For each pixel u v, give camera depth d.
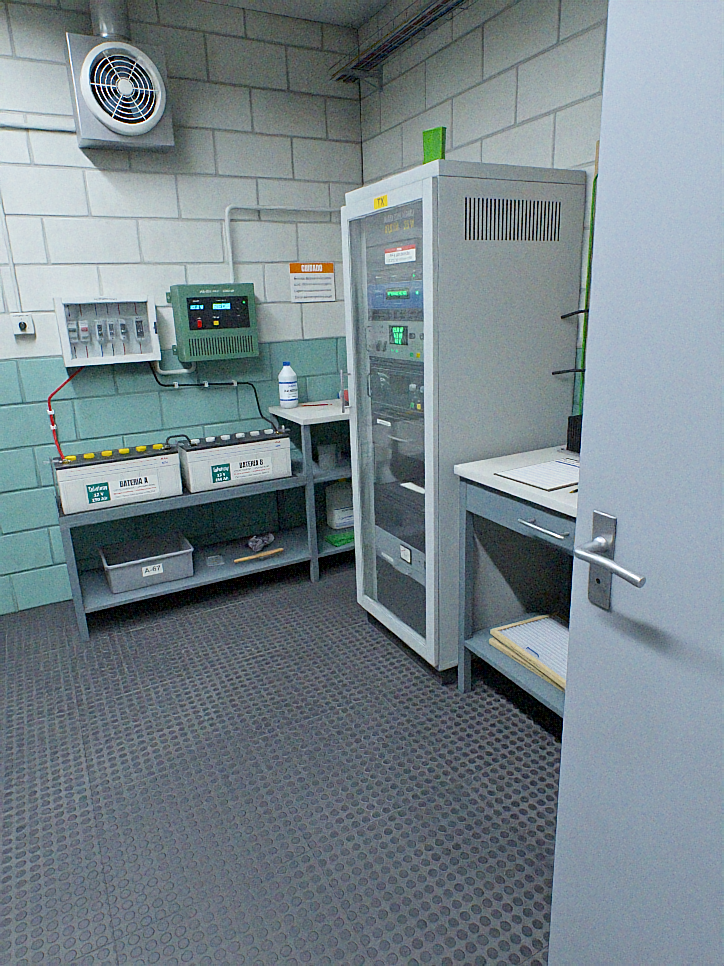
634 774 0.964
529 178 1.962
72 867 1.620
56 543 3.034
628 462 0.881
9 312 2.727
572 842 1.127
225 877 1.574
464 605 2.161
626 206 0.819
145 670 2.492
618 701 0.970
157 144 2.694
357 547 2.670
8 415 2.813
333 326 3.456
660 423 0.824
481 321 2.002
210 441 2.995
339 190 3.294
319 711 2.199
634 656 0.927
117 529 3.157
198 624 2.837
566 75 2.085
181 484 2.890
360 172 3.326
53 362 2.848
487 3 2.345
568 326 2.182
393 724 2.116
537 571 2.395
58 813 1.797
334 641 2.649
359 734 2.074
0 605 2.980
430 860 1.598
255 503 3.480
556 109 2.149
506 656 2.091
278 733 2.095
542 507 1.736
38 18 2.537
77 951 1.406
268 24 2.947
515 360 2.105
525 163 2.308
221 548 3.319
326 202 3.276
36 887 1.567
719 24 0.678
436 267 1.879
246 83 2.961
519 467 1.988
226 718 2.182
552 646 2.071
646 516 0.868
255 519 3.502
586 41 1.997
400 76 2.903
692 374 0.771
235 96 2.951
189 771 1.939
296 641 2.661
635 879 0.997
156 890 1.546
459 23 2.494
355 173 3.314
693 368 0.769
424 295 1.932
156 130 2.677
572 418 2.101
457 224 1.878
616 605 0.943
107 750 2.046
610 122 0.821
